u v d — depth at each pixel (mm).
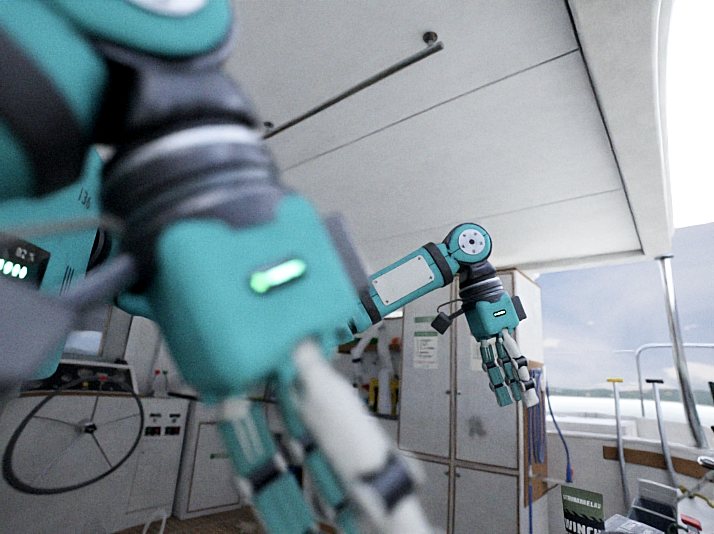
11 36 98
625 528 670
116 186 114
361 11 1068
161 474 2984
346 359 3948
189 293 105
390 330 3706
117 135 135
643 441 2328
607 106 1282
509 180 1882
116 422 2793
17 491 2415
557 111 1395
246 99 136
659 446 2280
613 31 1017
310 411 117
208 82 125
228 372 106
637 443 2344
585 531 508
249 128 147
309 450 175
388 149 1702
